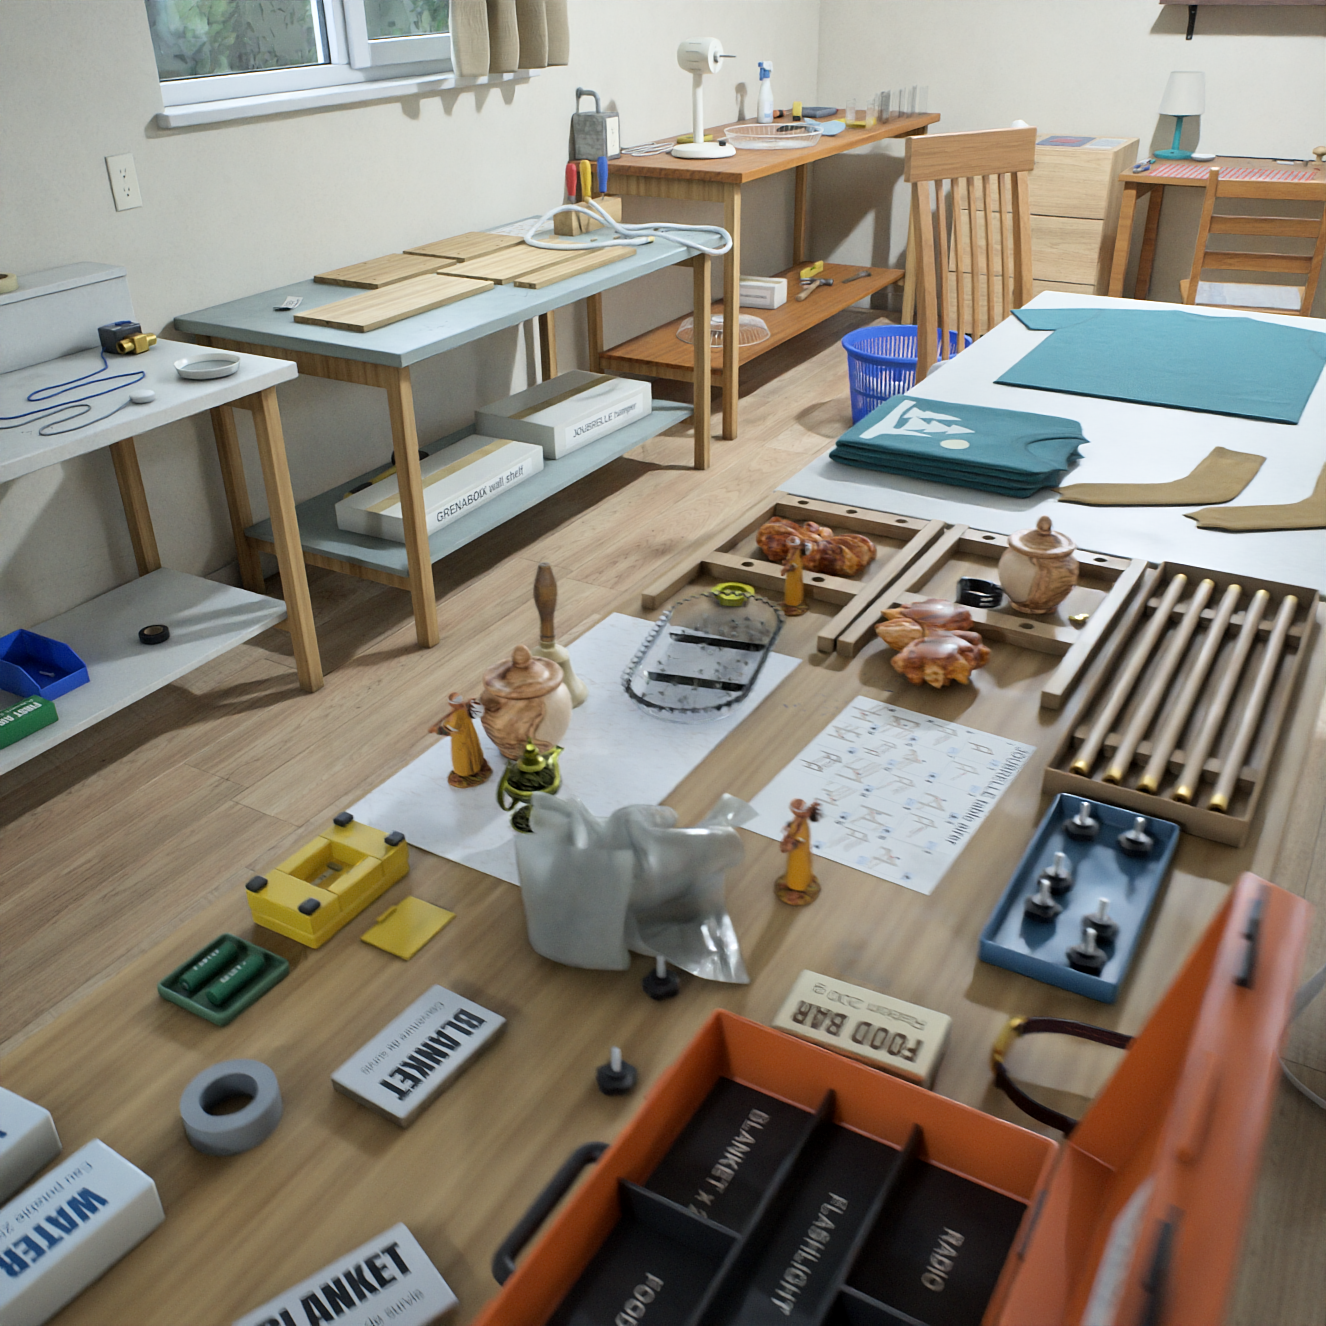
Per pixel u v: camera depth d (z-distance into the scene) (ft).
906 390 14.496
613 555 11.886
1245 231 13.137
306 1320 2.514
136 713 9.523
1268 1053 1.844
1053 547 5.089
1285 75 15.902
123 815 8.388
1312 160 15.969
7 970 7.114
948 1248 2.665
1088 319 9.240
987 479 6.352
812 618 5.213
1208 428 7.175
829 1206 2.758
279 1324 2.508
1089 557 5.532
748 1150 2.890
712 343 15.294
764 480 13.507
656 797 4.116
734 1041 3.019
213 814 8.383
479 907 3.663
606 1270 2.632
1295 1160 5.875
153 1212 2.727
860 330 14.937
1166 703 4.569
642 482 13.512
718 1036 3.035
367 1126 2.983
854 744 4.379
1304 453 6.802
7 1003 6.889
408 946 3.509
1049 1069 3.103
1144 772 4.076
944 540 5.714
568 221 12.604
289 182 10.784
